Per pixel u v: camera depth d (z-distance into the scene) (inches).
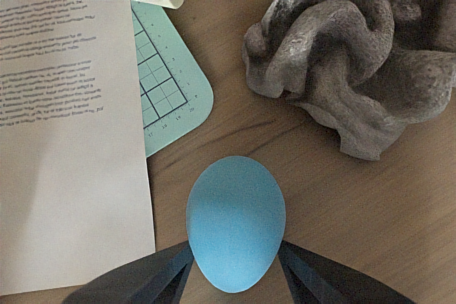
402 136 6.06
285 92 6.49
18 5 7.37
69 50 7.00
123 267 3.32
